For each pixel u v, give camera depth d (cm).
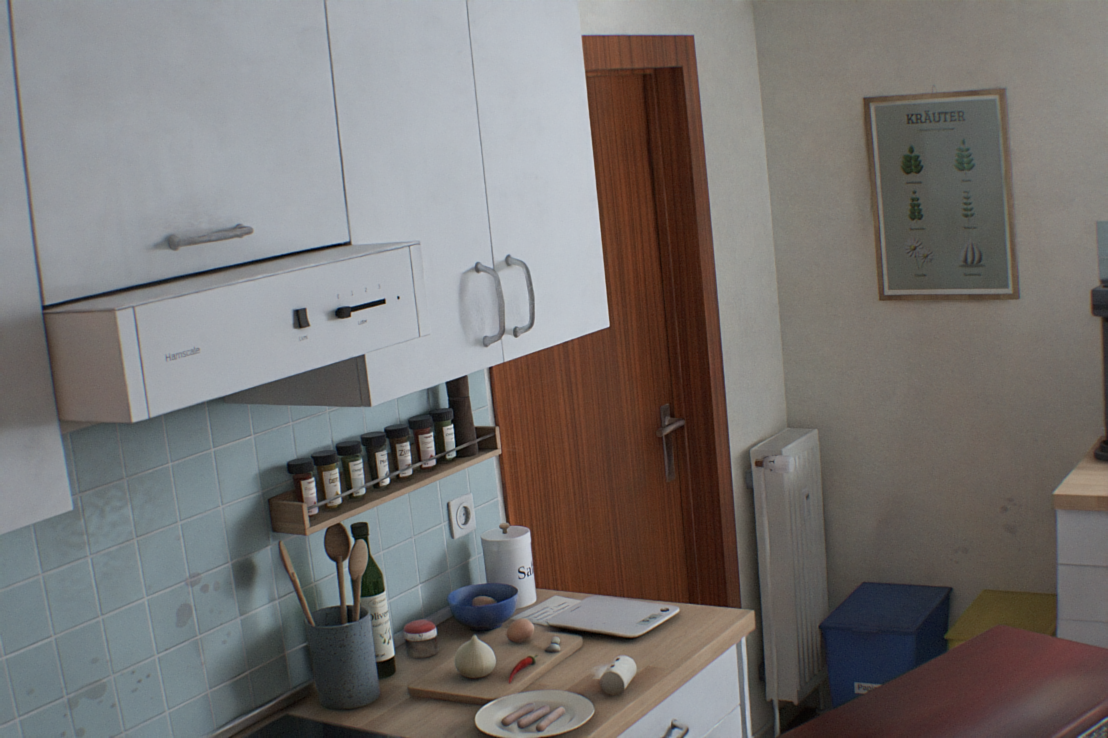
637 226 385.2
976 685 245.1
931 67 394.2
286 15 209.8
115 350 168.5
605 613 287.1
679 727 261.0
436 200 241.6
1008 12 378.7
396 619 286.7
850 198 415.9
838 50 407.9
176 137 192.5
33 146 172.1
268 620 256.1
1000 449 406.9
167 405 174.5
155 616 233.4
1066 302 387.6
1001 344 400.5
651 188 391.3
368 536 279.3
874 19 400.0
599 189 368.9
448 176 244.2
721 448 402.3
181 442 238.3
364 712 252.5
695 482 405.4
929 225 403.5
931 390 414.8
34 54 171.3
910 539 427.8
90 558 221.7
